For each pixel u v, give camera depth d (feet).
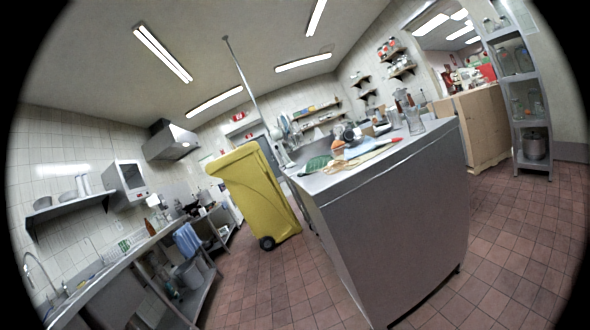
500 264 1.412
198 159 11.964
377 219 1.353
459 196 1.582
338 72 12.409
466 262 2.064
